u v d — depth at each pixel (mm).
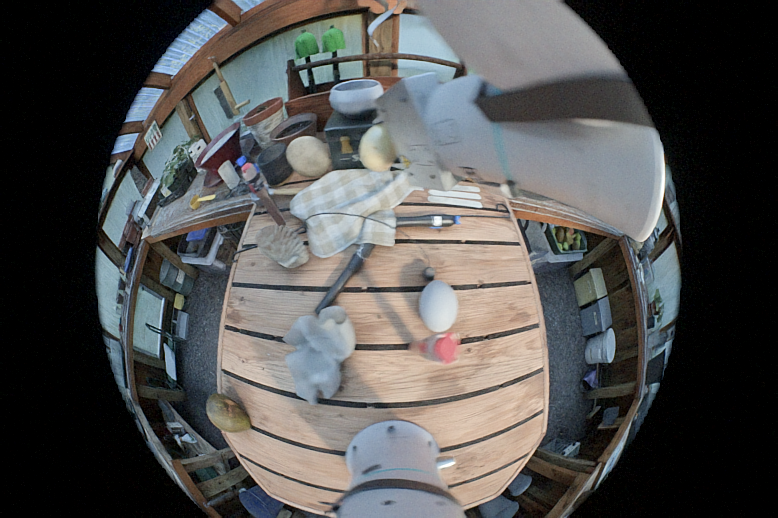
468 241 380
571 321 1035
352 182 424
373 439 199
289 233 297
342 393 256
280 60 413
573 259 904
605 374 655
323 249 361
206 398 702
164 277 725
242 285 325
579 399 703
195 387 710
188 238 823
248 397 229
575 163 50
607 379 607
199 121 454
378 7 234
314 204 407
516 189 106
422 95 149
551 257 900
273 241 300
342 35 325
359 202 367
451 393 257
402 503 67
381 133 250
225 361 251
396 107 177
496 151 96
